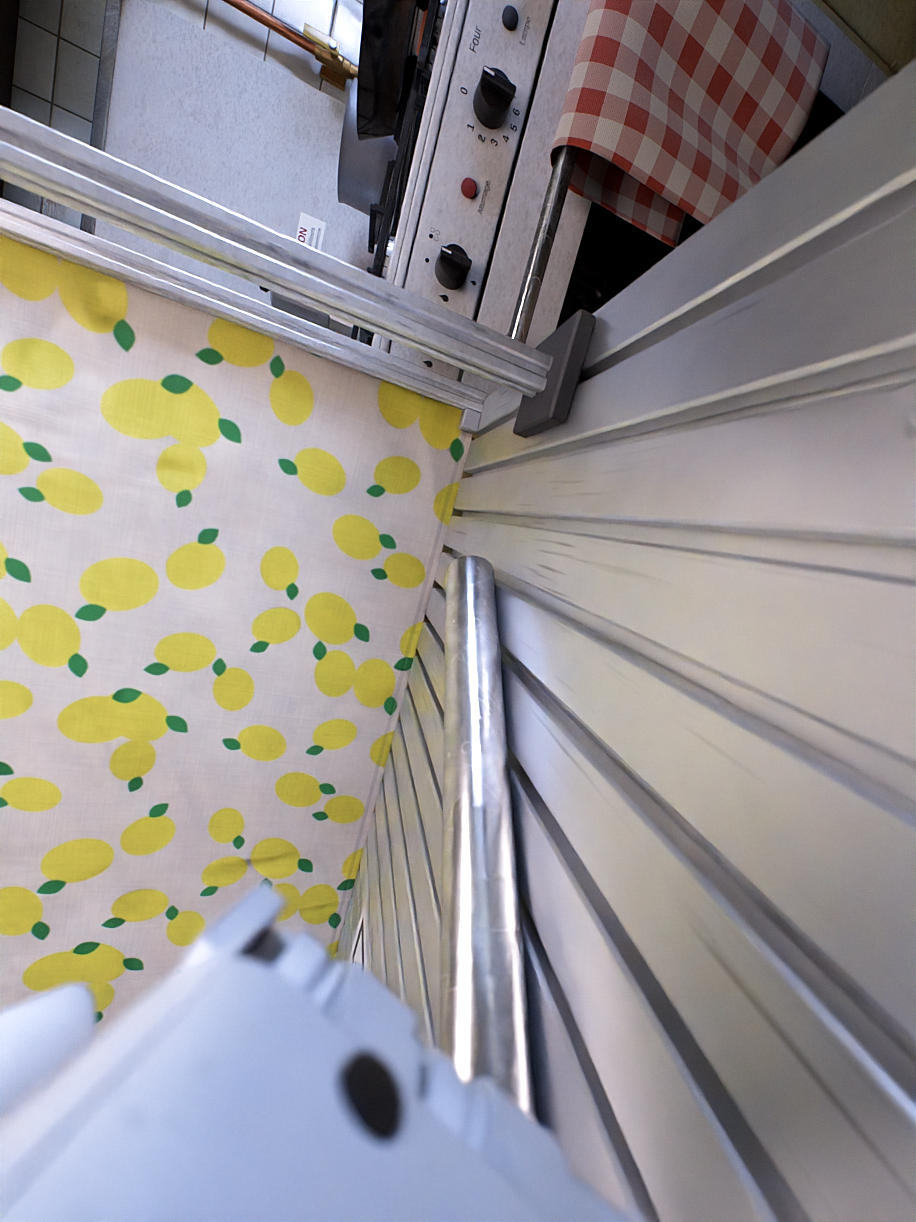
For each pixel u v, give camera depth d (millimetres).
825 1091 77
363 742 495
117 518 382
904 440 87
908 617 80
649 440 165
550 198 434
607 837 141
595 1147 119
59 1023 51
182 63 762
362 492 435
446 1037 147
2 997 446
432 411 436
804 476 104
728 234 148
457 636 244
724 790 106
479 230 480
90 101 783
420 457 443
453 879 172
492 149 465
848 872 80
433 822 305
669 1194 98
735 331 136
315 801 495
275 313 365
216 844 474
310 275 207
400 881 349
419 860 316
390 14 453
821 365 107
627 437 200
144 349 361
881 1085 70
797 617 99
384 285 216
